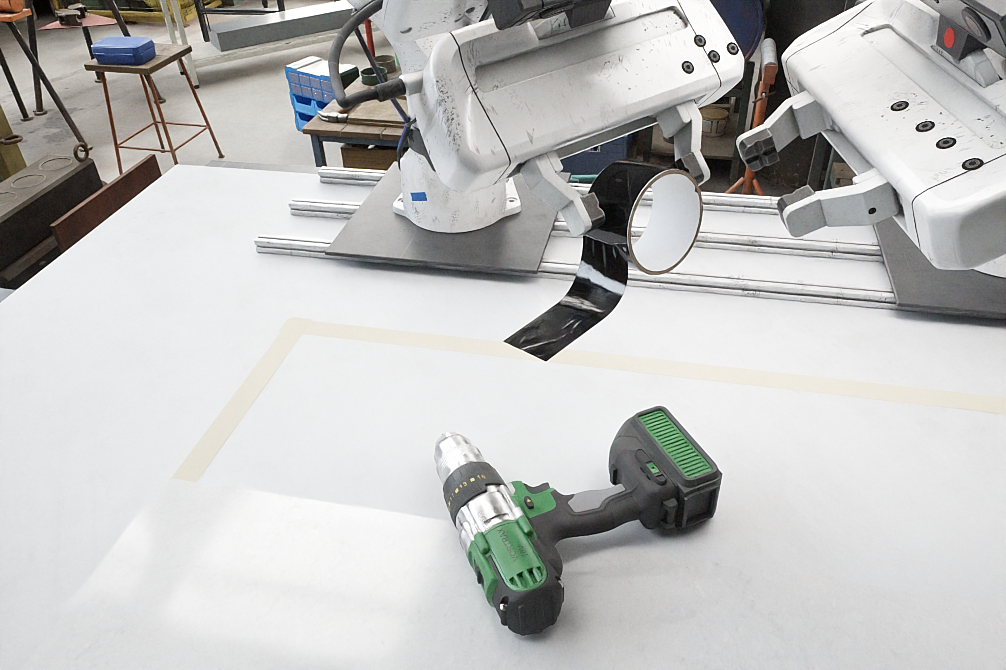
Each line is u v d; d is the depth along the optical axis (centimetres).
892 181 36.4
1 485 78.3
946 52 39.7
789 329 94.6
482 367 90.7
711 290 100.9
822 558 68.3
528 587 60.1
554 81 43.0
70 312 102.4
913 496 73.5
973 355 89.6
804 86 45.1
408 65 99.7
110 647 63.3
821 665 60.2
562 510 68.0
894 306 96.7
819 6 278.7
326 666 61.4
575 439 80.9
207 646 63.1
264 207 124.4
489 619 64.3
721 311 98.0
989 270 97.7
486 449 80.1
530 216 113.7
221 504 75.1
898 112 39.0
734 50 47.3
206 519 73.6
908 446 78.6
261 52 444.6
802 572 67.2
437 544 70.5
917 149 36.6
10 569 70.1
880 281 102.2
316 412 85.4
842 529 70.7
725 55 47.1
